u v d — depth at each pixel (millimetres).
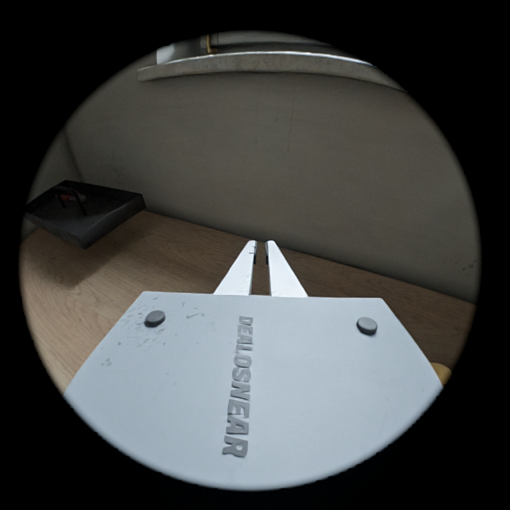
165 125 453
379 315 63
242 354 51
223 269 474
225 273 465
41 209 531
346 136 334
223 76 341
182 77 365
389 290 433
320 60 245
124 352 50
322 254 520
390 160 328
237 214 546
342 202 414
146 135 491
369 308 66
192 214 615
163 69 329
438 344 334
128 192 511
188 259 497
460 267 382
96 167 651
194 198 570
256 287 436
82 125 546
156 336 56
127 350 51
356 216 421
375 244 442
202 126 423
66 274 451
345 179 382
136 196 508
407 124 280
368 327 56
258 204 500
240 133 404
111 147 564
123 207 454
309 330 58
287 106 339
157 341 54
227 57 285
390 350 50
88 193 591
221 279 451
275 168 425
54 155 594
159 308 67
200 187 536
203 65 306
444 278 416
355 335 56
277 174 432
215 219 590
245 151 426
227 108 379
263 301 71
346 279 456
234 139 417
